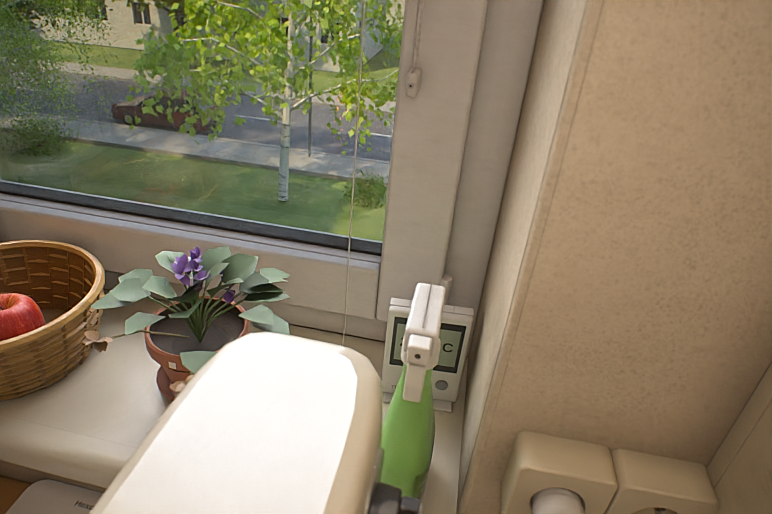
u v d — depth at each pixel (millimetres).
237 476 247
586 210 317
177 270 518
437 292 420
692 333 345
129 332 485
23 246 668
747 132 278
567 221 323
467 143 551
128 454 526
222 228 676
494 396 406
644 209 310
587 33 271
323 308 666
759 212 298
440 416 603
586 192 312
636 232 318
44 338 537
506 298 399
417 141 535
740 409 368
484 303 583
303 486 245
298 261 637
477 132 543
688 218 308
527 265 346
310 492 243
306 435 271
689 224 310
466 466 479
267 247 649
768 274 315
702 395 369
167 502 233
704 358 353
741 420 366
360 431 281
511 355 382
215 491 239
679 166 294
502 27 489
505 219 506
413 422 448
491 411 414
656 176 299
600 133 294
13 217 688
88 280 665
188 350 573
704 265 320
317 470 254
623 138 292
